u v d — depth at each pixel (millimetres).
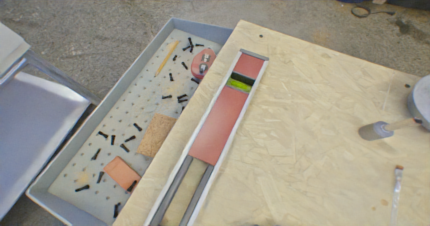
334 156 353
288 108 390
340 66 432
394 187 332
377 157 354
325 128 374
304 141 364
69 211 384
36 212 1145
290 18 1782
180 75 547
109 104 490
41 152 1054
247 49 447
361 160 351
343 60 438
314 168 344
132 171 434
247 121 378
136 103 511
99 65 1554
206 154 324
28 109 1151
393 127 311
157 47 575
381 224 313
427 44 1669
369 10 1828
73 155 453
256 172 341
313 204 322
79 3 1825
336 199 325
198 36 603
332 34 1711
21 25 1705
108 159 454
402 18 1787
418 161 352
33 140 1079
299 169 343
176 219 311
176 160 347
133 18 1760
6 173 1012
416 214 320
